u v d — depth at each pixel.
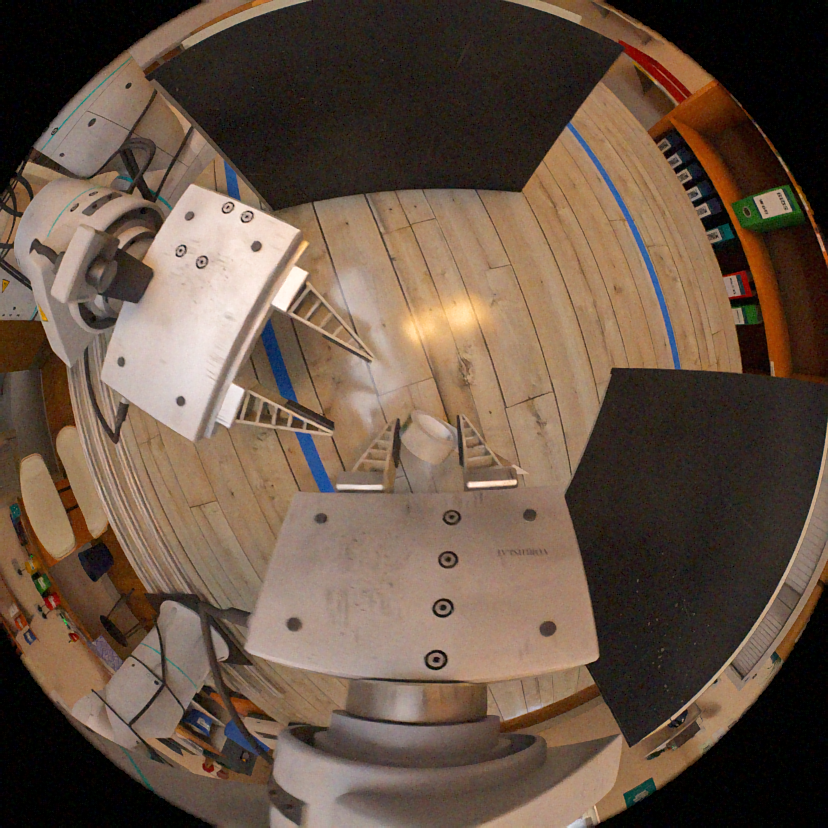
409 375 0.338
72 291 0.066
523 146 0.206
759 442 0.099
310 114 0.153
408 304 0.328
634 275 0.318
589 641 0.073
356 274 0.323
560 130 0.166
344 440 0.347
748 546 0.081
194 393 0.144
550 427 0.345
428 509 0.135
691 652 0.080
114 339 0.122
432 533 0.124
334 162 0.233
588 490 0.307
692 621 0.099
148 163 0.105
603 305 0.325
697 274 0.311
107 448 0.346
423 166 0.256
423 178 0.281
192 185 0.113
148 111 0.074
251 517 0.360
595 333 0.330
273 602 0.101
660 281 0.317
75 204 0.066
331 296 0.326
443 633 0.089
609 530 0.245
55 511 0.692
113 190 0.092
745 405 0.120
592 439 0.334
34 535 0.586
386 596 0.103
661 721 0.052
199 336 0.138
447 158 0.240
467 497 0.137
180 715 0.175
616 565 0.213
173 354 0.136
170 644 0.274
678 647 0.096
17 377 1.178
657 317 0.325
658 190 0.292
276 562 0.117
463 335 0.332
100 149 0.062
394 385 0.339
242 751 1.066
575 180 0.300
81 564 1.099
